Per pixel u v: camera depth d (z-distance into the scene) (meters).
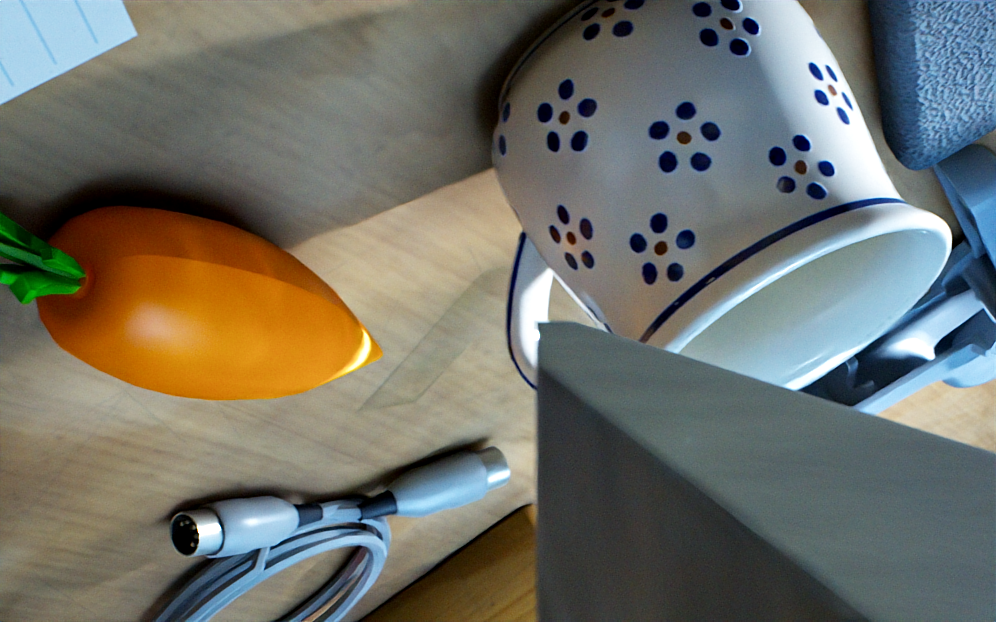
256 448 0.795
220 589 0.849
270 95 0.614
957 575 0.060
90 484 0.756
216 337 0.618
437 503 0.870
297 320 0.639
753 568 0.065
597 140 0.637
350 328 0.669
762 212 0.628
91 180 0.607
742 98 0.633
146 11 0.557
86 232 0.604
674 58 0.634
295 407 0.782
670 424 0.082
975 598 0.057
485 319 0.796
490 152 0.698
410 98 0.649
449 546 0.967
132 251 0.600
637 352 0.101
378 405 0.813
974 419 1.179
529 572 0.963
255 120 0.620
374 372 0.789
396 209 0.700
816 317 0.698
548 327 0.109
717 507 0.069
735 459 0.076
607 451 0.084
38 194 0.600
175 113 0.599
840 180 0.637
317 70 0.614
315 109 0.630
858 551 0.062
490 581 0.969
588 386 0.091
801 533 0.065
